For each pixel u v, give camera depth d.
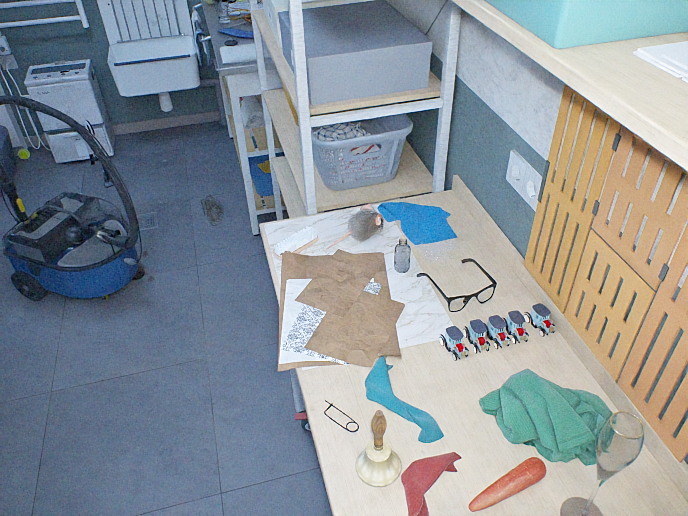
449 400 1.162
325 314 1.347
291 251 1.511
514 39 0.782
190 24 3.560
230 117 3.666
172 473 1.994
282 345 1.286
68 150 3.543
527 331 1.296
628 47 0.715
